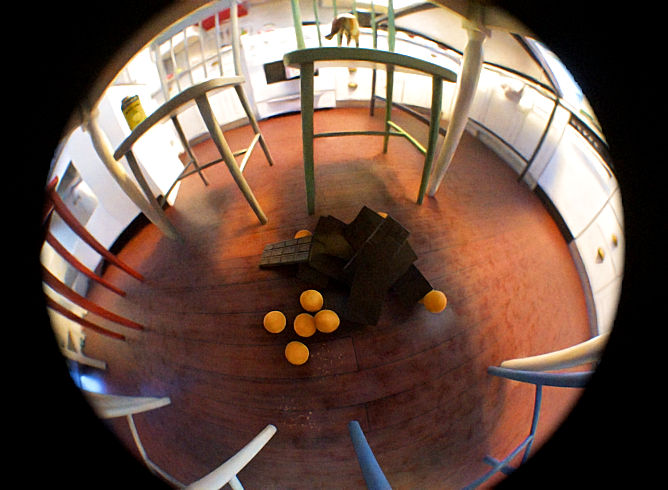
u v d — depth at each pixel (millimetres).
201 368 265
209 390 233
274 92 1026
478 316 311
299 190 592
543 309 246
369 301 326
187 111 887
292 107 1202
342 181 610
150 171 446
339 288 379
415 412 209
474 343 274
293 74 860
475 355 256
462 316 321
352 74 1013
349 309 323
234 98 998
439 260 413
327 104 1232
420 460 111
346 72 993
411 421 196
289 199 568
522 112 418
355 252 374
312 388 265
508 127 653
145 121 127
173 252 469
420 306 351
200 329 326
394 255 354
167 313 338
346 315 321
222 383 252
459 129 311
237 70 295
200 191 671
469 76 167
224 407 213
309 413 229
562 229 406
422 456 119
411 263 353
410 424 191
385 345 311
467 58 128
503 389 164
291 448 167
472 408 170
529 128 438
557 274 292
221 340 316
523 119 449
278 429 199
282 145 844
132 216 468
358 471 119
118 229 416
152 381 188
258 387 259
